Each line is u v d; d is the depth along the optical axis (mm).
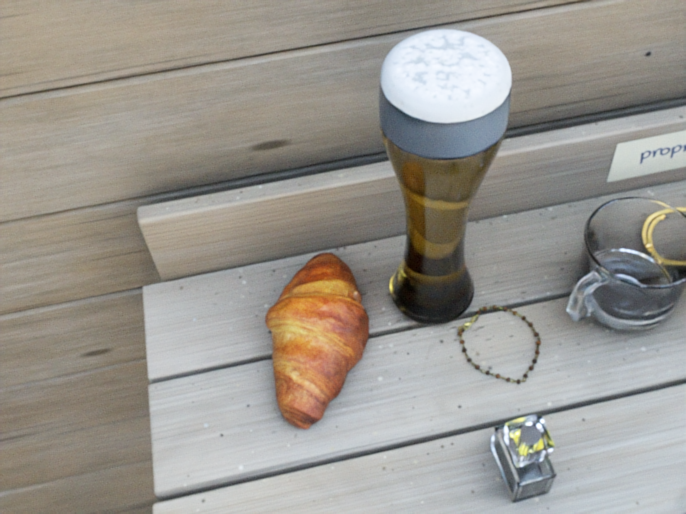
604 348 618
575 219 697
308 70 583
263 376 612
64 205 635
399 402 595
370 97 617
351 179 633
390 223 683
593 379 602
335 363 584
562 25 603
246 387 607
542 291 652
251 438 581
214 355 625
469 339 627
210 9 526
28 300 719
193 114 592
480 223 698
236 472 566
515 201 697
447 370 610
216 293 661
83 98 559
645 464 560
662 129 664
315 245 684
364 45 577
